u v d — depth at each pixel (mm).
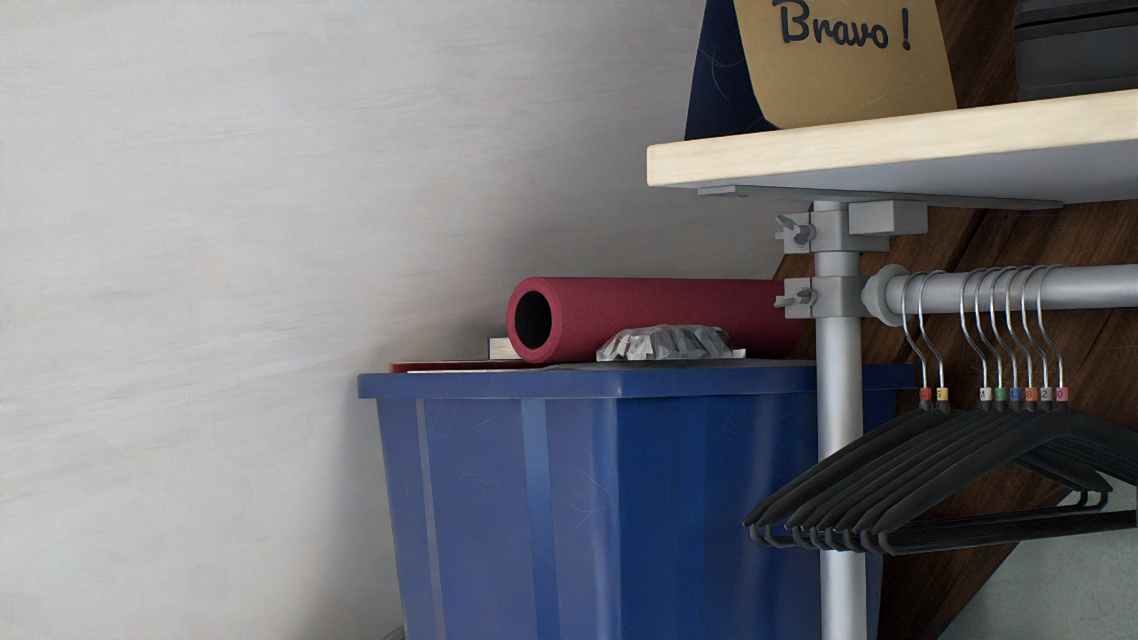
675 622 1963
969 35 2234
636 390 1901
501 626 2011
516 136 2098
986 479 2230
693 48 2154
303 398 2155
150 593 2204
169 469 2115
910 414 1933
